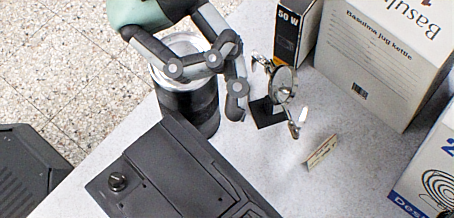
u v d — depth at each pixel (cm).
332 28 88.7
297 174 97.0
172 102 88.8
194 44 86.8
